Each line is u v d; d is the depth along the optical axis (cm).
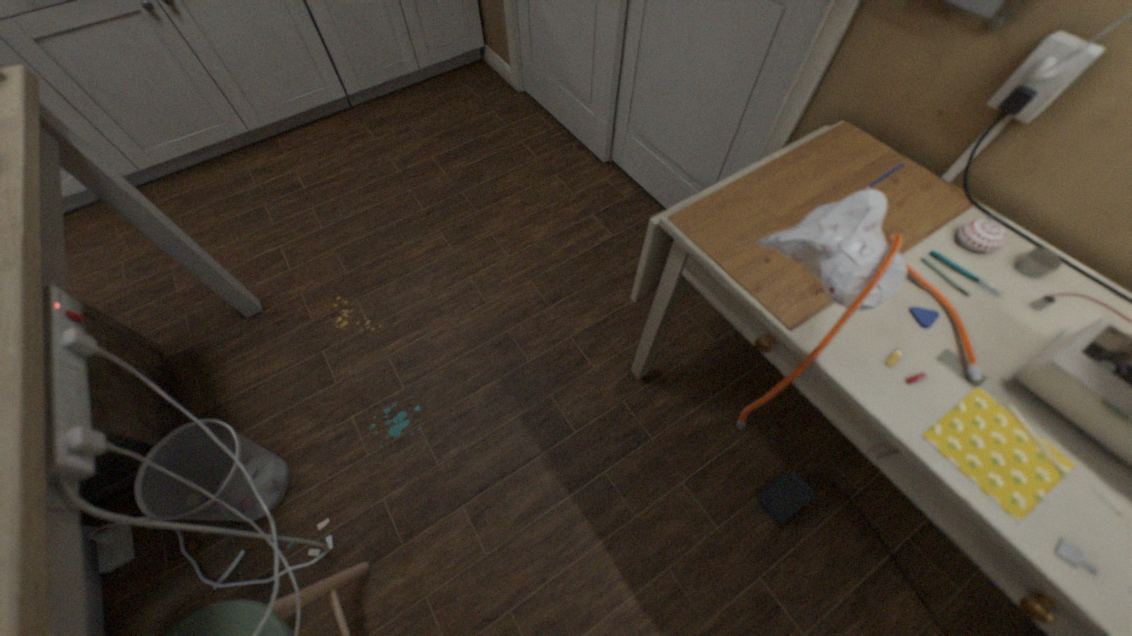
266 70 197.2
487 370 151.6
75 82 166.6
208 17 174.1
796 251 71.4
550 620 113.9
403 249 181.5
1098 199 73.1
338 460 137.3
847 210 69.7
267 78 199.6
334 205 196.4
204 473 126.9
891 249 65.3
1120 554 54.4
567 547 122.5
